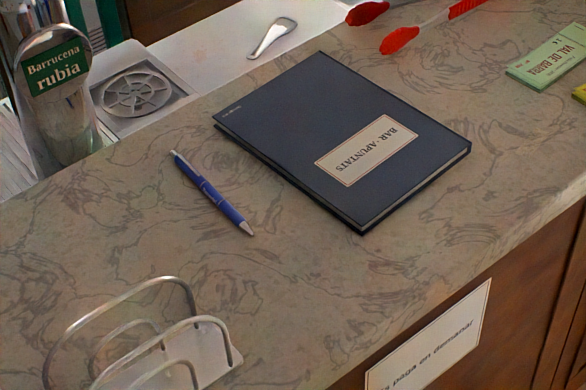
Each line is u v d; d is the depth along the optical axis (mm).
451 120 871
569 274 1261
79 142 874
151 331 711
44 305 735
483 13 993
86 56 814
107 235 786
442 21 967
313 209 796
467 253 753
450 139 831
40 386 680
